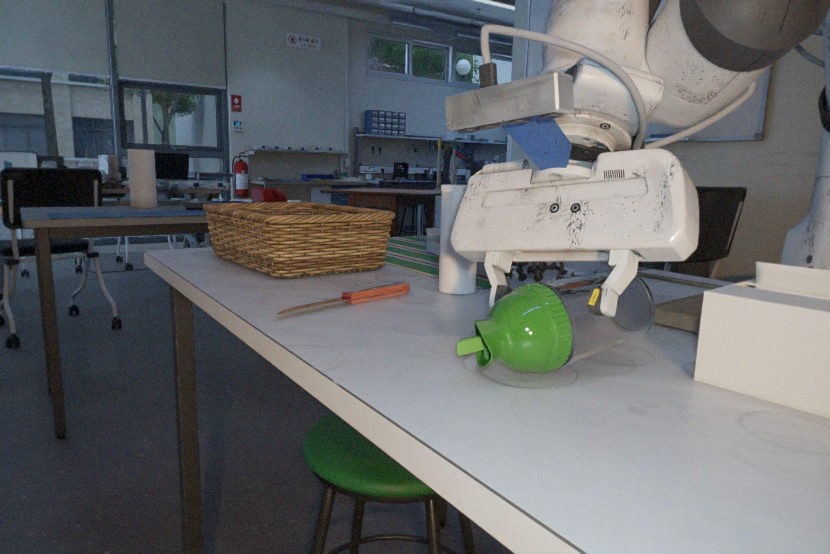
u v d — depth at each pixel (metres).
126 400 2.240
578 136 0.467
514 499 0.281
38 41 5.226
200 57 5.997
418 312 0.644
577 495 0.285
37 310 3.550
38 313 3.481
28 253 2.963
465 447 0.332
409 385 0.425
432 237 1.116
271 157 6.601
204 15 5.956
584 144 0.476
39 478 1.675
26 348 2.828
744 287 0.458
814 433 0.362
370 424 0.388
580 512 0.271
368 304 0.676
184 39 5.887
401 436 0.356
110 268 5.017
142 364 2.645
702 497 0.286
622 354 0.512
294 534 1.449
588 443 0.341
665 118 0.521
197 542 1.129
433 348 0.515
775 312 0.404
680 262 2.249
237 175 6.279
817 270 0.440
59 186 2.898
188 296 0.788
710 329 0.438
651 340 0.558
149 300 3.882
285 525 1.484
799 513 0.275
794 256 0.615
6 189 2.762
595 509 0.274
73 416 2.087
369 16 6.932
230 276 0.825
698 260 2.286
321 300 0.691
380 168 7.306
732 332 0.427
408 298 0.713
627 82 0.404
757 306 0.412
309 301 0.684
